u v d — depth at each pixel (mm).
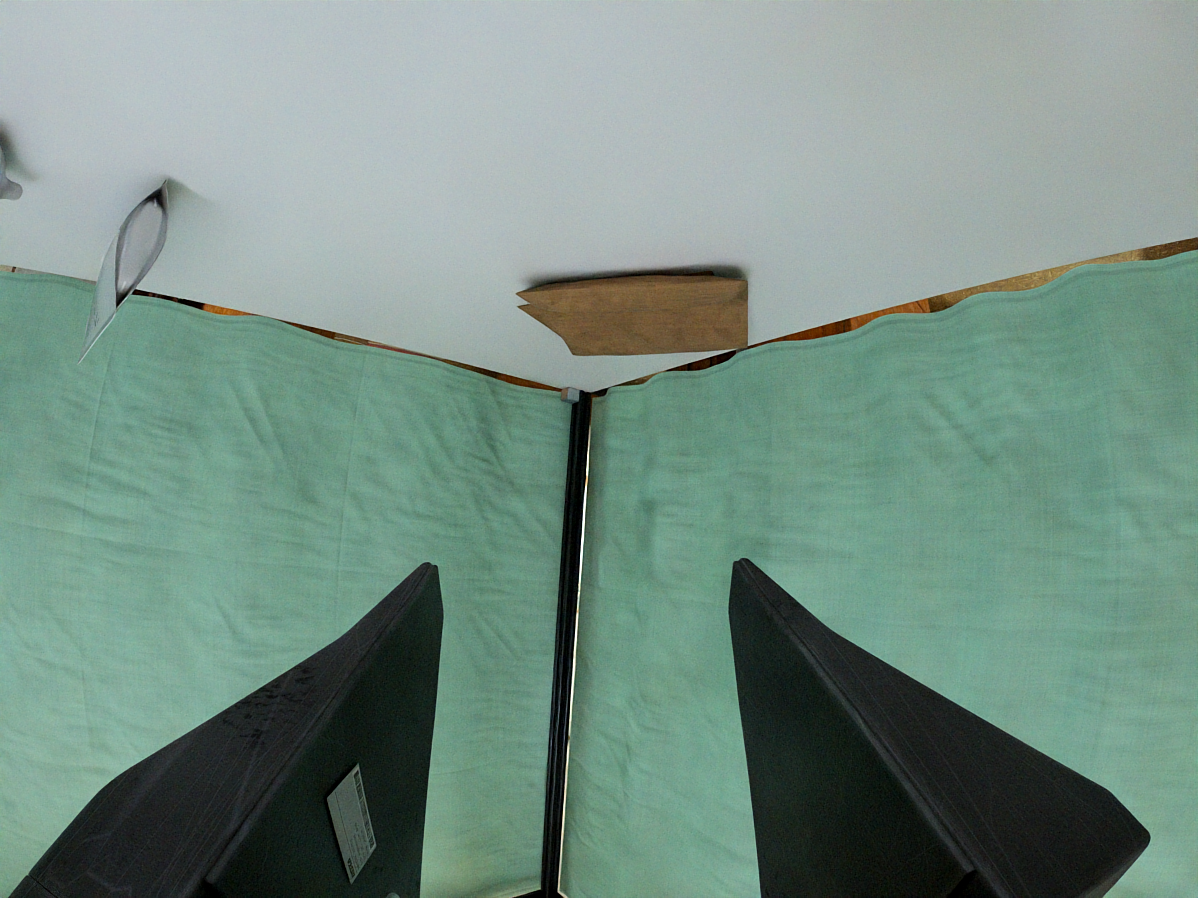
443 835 529
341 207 292
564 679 635
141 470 387
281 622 465
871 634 361
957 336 341
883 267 316
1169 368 184
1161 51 66
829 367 444
